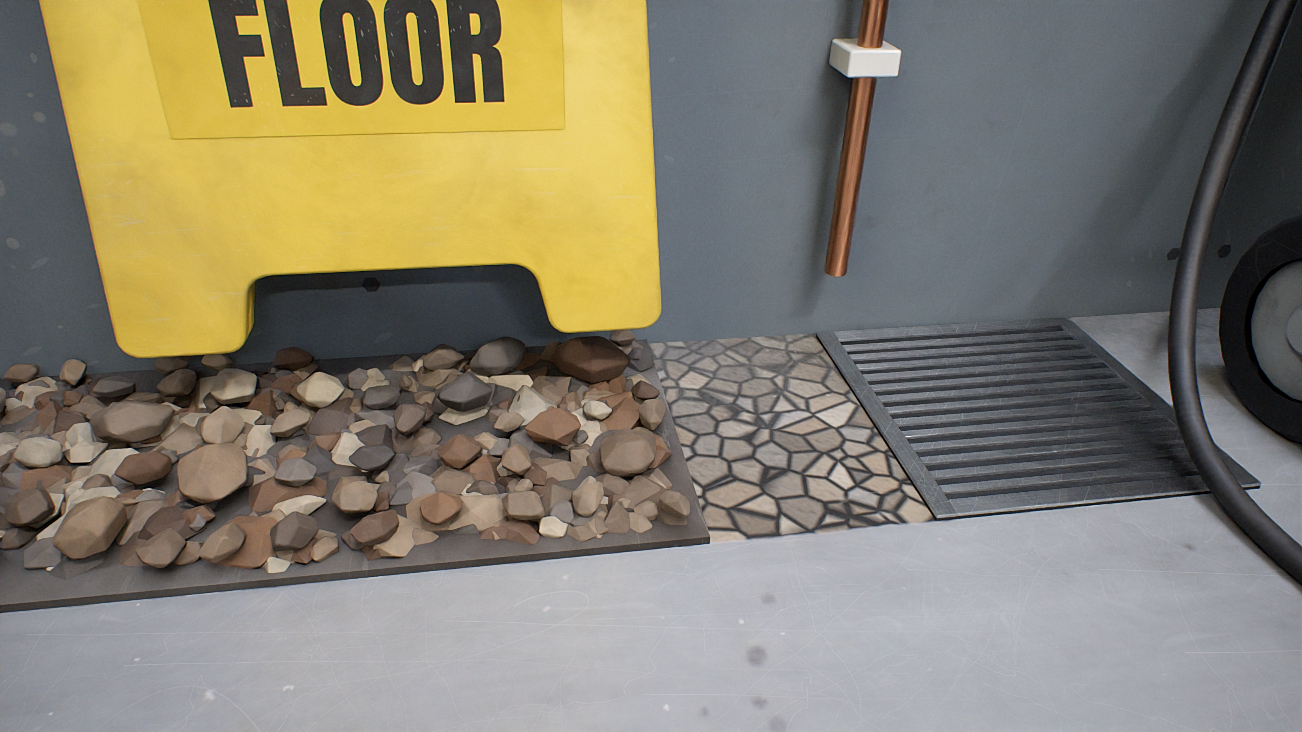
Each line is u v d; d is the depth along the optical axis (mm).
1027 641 402
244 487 471
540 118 446
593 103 447
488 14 418
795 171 573
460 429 522
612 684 376
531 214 471
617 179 469
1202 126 606
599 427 518
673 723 360
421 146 443
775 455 516
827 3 520
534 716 362
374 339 586
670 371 593
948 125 574
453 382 519
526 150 453
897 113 564
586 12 425
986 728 362
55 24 390
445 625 401
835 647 396
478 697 369
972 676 385
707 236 587
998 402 564
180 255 450
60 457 473
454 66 427
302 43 411
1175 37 568
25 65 467
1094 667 390
